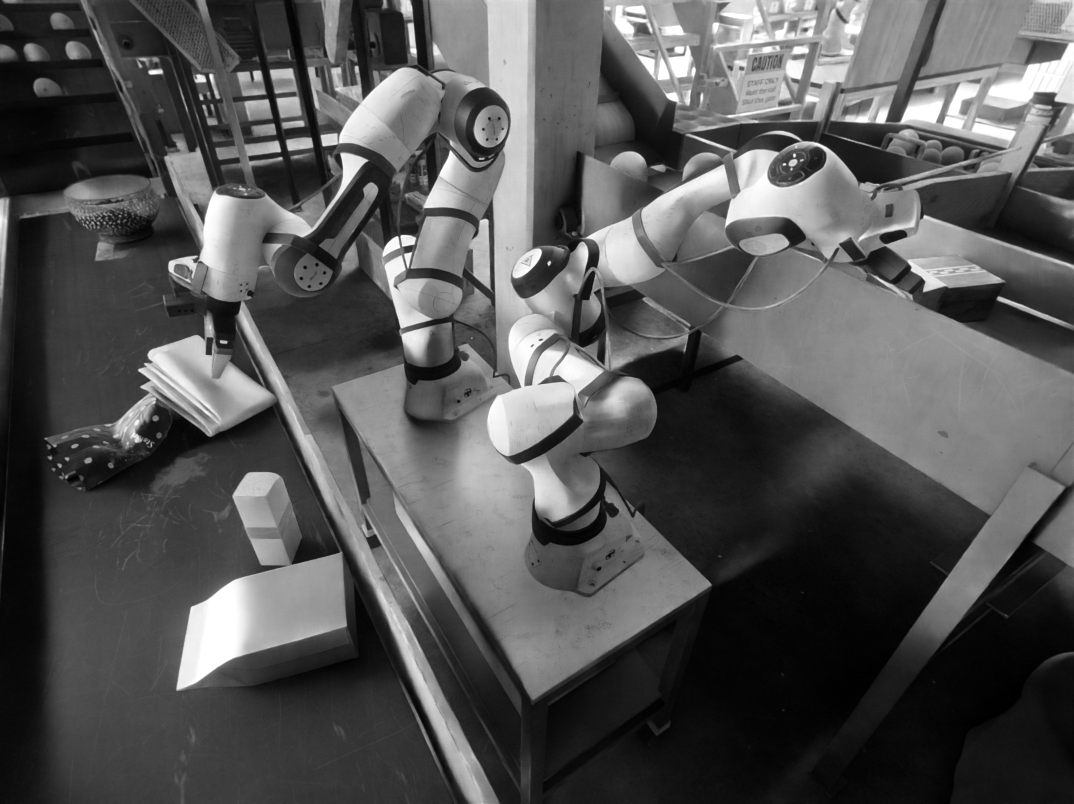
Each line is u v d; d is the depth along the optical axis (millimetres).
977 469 884
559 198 1484
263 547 844
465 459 1325
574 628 1014
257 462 1031
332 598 744
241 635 714
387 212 2528
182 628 791
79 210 1578
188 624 761
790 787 1389
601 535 1047
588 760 1233
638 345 2818
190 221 1850
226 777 657
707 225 1168
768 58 3041
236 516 938
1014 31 3952
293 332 2846
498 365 1907
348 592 776
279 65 3931
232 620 734
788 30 6607
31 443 1057
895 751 1456
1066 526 812
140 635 783
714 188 982
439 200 1178
